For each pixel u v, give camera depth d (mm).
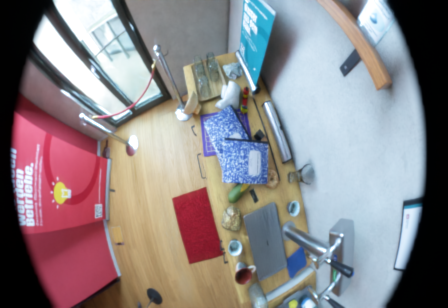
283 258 578
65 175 646
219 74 798
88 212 995
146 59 1036
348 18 68
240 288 553
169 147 1649
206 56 1318
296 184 662
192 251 1391
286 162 688
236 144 628
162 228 1449
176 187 1550
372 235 152
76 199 799
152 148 1651
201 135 724
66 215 579
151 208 1497
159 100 1681
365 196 212
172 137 1674
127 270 1288
